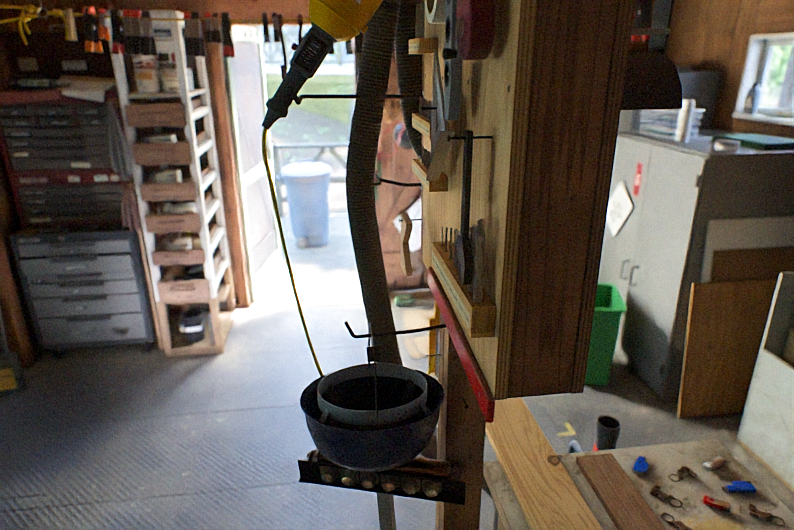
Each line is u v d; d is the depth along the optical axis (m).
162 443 2.745
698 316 2.766
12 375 3.117
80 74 3.358
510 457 1.335
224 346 3.650
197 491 2.438
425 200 1.177
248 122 4.315
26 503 2.380
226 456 2.651
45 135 3.146
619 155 3.299
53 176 3.228
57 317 3.395
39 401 3.092
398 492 1.175
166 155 3.083
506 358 0.719
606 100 0.616
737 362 2.862
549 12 0.575
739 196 2.655
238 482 2.488
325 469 1.183
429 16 0.818
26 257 3.236
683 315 2.857
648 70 0.779
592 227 0.669
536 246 0.668
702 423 2.861
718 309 2.772
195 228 3.248
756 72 3.190
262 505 2.359
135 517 2.302
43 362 3.491
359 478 1.187
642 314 3.148
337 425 1.095
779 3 2.939
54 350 3.507
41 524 2.271
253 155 4.385
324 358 3.511
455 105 0.743
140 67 3.034
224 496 2.409
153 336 3.538
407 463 1.177
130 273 3.350
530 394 0.745
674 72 0.782
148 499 2.396
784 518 1.177
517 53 0.585
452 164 0.908
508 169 0.631
